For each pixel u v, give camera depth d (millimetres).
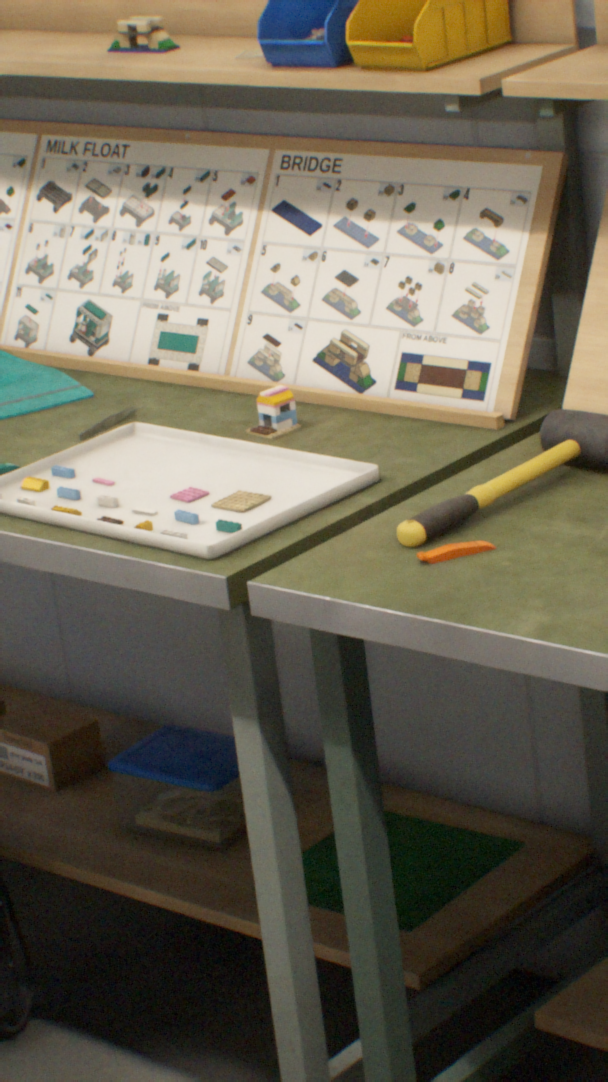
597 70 2903
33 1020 3701
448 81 2970
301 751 3821
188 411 3303
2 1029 3646
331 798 2818
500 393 3115
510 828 3531
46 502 3026
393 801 3648
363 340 3257
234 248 3415
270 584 2705
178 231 3483
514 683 3501
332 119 3390
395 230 3251
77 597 4042
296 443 3130
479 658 2539
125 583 2847
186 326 3449
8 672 4216
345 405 3234
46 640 4126
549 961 3628
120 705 4058
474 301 3158
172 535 2844
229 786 3756
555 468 2936
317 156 3349
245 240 3405
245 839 3594
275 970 2972
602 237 3056
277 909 2936
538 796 3540
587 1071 3411
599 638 2472
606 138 3120
